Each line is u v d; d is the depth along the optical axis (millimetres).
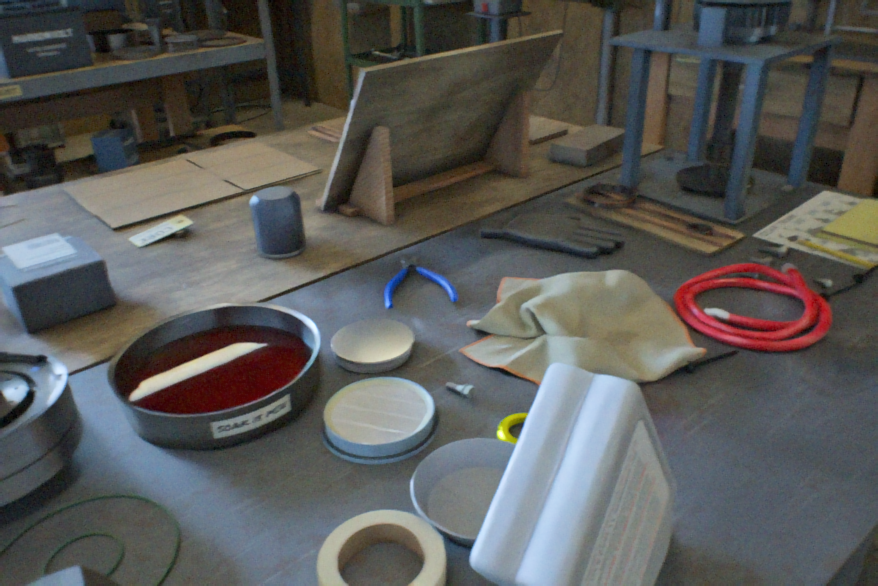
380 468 731
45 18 2289
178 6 4327
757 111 1143
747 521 656
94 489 718
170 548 649
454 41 4235
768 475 706
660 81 2667
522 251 1164
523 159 1445
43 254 1028
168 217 1338
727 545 632
